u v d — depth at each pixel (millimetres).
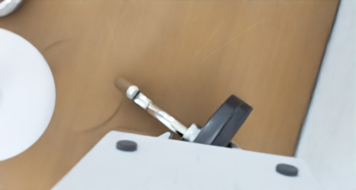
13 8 202
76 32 217
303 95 250
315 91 256
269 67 244
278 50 245
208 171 93
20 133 162
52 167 216
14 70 160
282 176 97
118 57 222
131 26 224
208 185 84
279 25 245
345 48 239
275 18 244
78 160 219
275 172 99
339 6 260
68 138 218
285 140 248
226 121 174
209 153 108
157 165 93
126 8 223
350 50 233
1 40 160
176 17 229
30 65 162
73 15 216
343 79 231
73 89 217
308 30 249
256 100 243
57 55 215
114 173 84
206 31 234
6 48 160
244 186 87
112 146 102
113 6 221
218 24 235
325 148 227
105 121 222
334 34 255
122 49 223
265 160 108
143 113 227
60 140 217
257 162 105
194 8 232
